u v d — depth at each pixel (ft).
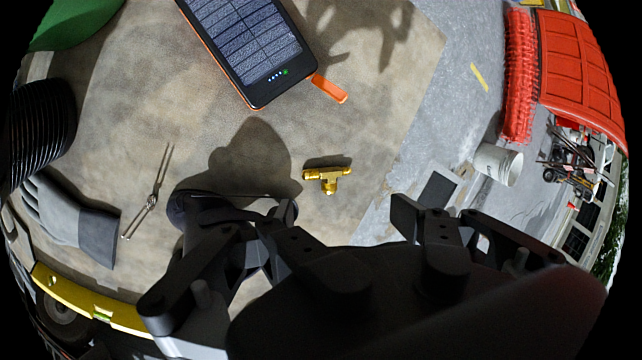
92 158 0.570
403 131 0.924
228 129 0.711
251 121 0.724
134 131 0.603
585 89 2.535
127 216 0.704
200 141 0.696
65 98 0.394
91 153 0.562
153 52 0.524
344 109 0.804
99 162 0.587
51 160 0.400
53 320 1.432
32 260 0.469
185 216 0.649
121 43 0.464
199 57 0.585
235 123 0.710
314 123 0.794
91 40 0.399
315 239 0.214
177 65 0.571
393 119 0.884
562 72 3.385
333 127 0.822
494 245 0.218
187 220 0.633
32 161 0.277
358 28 0.686
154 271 0.839
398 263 0.191
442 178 5.028
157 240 0.786
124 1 0.394
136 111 0.580
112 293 0.808
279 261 0.232
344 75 0.749
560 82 3.618
